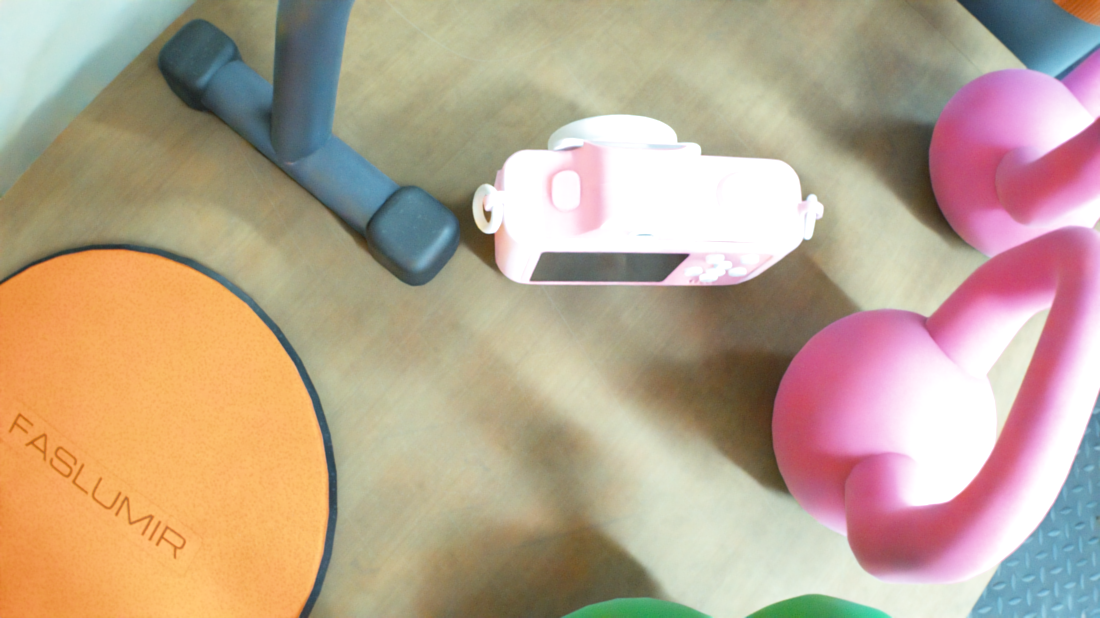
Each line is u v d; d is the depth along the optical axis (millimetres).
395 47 339
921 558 203
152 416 291
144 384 292
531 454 313
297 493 292
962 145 310
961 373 262
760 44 360
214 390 295
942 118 327
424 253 296
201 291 302
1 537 273
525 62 344
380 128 331
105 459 285
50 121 371
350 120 330
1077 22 360
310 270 317
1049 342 197
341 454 305
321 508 292
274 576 285
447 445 310
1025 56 403
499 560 304
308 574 287
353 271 319
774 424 297
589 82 346
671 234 271
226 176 320
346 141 329
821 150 353
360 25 339
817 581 316
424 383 314
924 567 203
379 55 337
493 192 271
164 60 300
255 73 309
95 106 319
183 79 299
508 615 301
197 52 301
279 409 297
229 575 283
